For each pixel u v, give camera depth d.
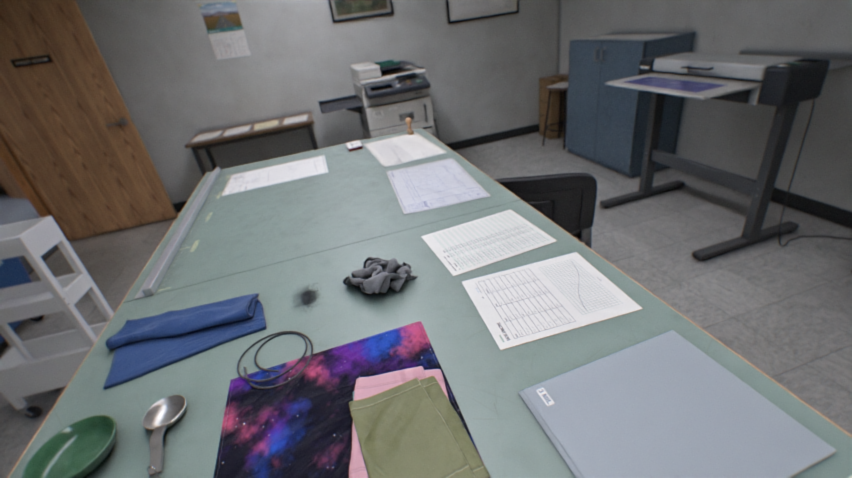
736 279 2.078
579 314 0.734
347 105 3.564
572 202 1.615
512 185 1.579
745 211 2.649
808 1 2.256
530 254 0.931
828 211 2.414
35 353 1.933
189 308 0.912
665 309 0.717
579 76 3.611
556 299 0.779
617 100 3.237
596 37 3.534
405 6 3.887
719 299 1.967
